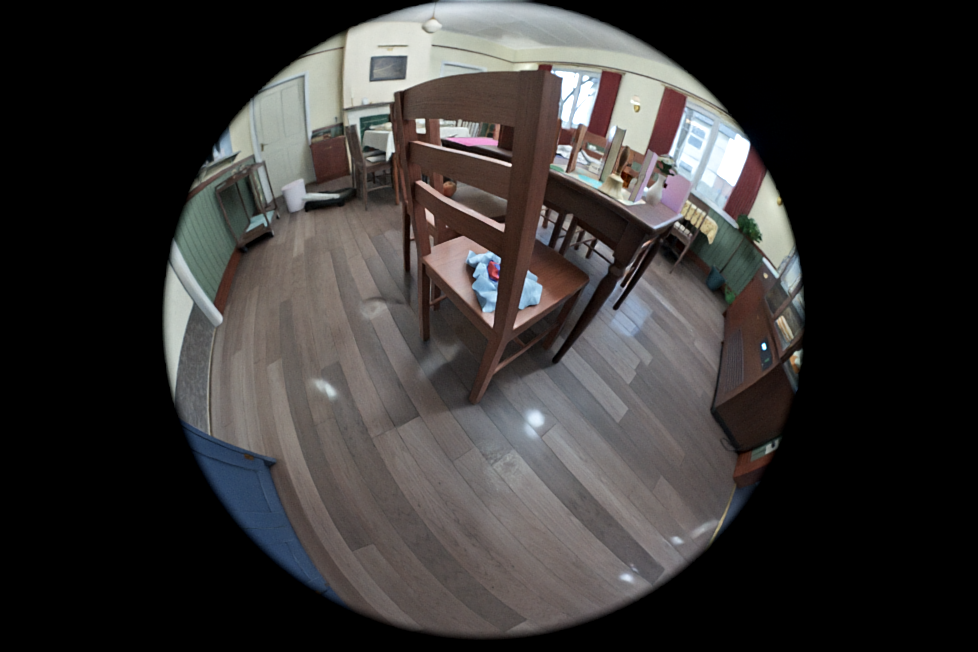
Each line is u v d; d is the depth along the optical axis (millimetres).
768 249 1096
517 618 265
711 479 575
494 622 251
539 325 1151
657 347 1154
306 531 382
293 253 1340
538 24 1069
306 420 679
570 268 732
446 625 224
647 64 1022
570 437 796
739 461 567
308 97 1412
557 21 867
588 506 603
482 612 291
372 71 1553
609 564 409
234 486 224
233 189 1057
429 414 807
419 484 629
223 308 887
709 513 433
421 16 885
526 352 1039
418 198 494
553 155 612
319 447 628
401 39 1267
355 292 1150
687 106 1115
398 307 1118
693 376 1031
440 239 834
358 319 1040
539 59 2163
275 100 1074
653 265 1848
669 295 1557
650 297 1475
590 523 553
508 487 657
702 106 895
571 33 1108
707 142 1235
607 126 2283
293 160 2115
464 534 526
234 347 768
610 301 1356
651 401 914
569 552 476
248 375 707
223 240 954
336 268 1263
